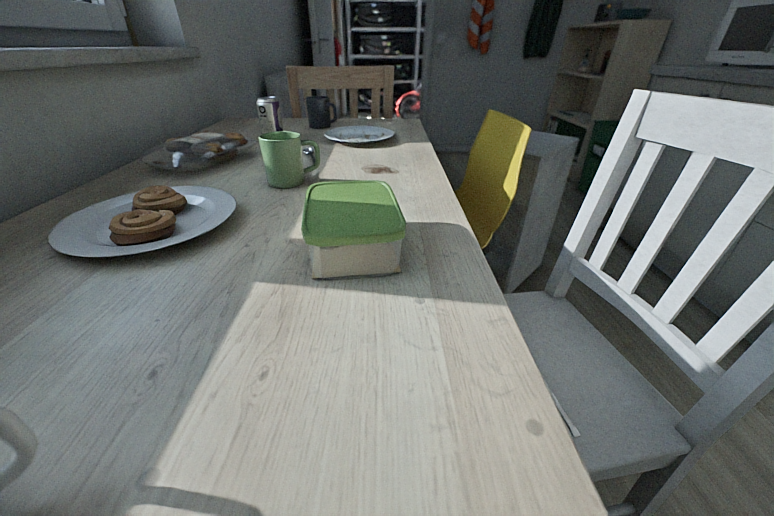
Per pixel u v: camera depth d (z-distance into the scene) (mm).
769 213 1199
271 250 474
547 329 740
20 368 300
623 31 2309
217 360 309
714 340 517
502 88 3325
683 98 551
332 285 405
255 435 250
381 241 383
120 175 741
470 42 3036
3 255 460
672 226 583
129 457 236
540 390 283
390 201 462
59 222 503
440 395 279
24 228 527
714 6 1998
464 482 223
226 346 323
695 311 1469
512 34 3089
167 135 987
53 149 646
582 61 3016
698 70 1431
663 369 1205
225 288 400
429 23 3039
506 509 210
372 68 1283
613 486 884
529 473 228
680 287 566
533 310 793
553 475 227
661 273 1714
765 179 462
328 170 776
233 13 1413
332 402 273
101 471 228
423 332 340
